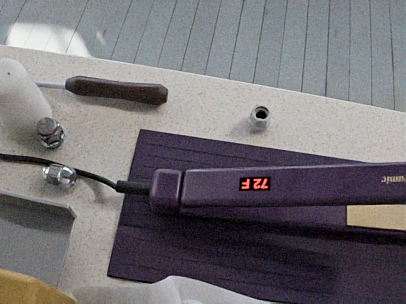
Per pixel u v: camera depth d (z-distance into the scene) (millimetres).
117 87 463
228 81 495
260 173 377
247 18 1708
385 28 1721
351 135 471
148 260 403
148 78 493
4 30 1651
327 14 1737
